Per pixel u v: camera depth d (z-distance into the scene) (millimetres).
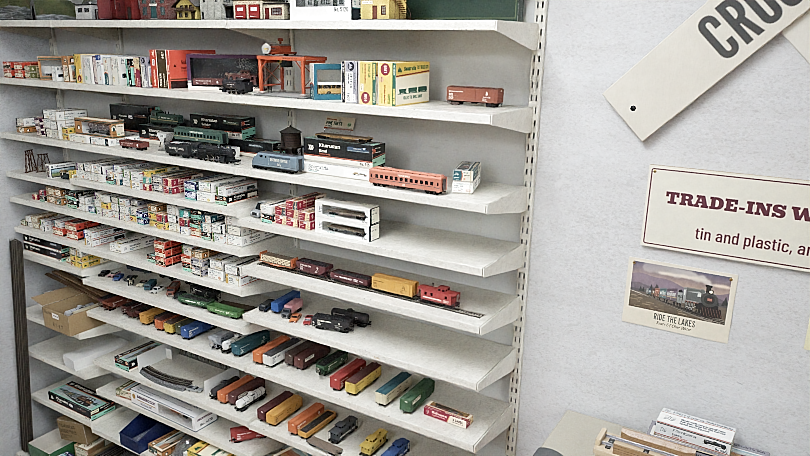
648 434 1656
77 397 2748
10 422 2841
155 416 2475
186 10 1972
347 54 1987
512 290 1880
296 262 1984
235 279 2106
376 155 1803
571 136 1695
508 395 1966
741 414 1633
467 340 1937
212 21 1882
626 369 1760
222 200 2060
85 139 2330
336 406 2314
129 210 2315
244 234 2059
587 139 1675
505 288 1890
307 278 1964
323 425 2174
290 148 1997
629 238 1677
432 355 1841
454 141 1868
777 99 1442
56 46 2705
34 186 2769
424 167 1938
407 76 1681
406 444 2034
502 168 1811
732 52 1445
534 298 1852
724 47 1451
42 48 2707
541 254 1811
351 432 2157
